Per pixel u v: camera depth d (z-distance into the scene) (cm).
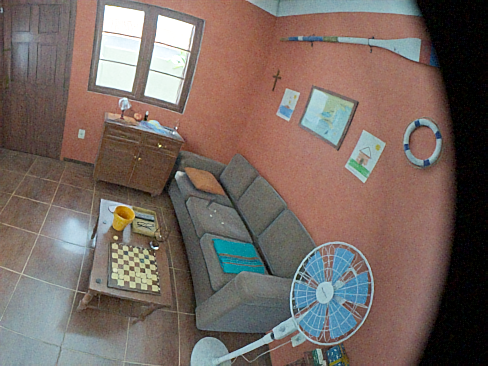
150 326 105.6
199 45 138.6
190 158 184.9
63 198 216.8
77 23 177.2
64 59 206.3
